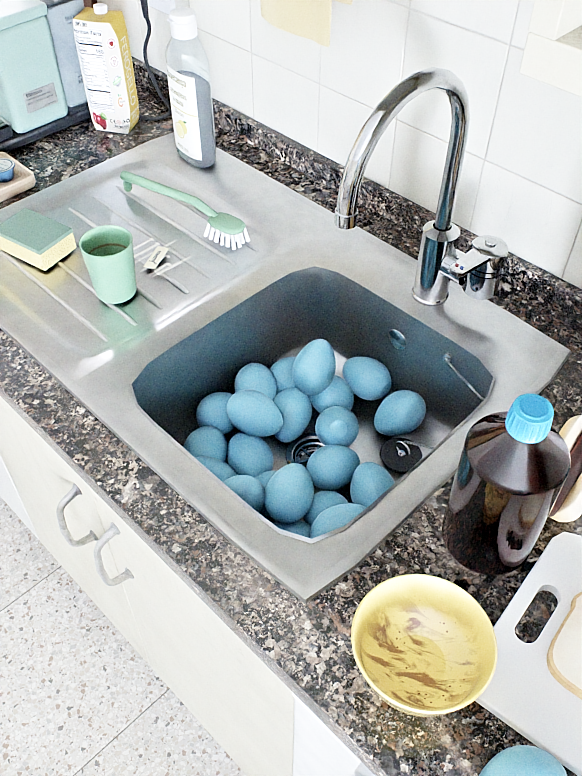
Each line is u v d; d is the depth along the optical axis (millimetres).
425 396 1063
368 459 1040
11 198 1194
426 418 1073
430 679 674
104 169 1245
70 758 1475
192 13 1092
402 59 1002
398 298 1028
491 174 996
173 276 1075
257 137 1279
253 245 1118
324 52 1094
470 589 741
